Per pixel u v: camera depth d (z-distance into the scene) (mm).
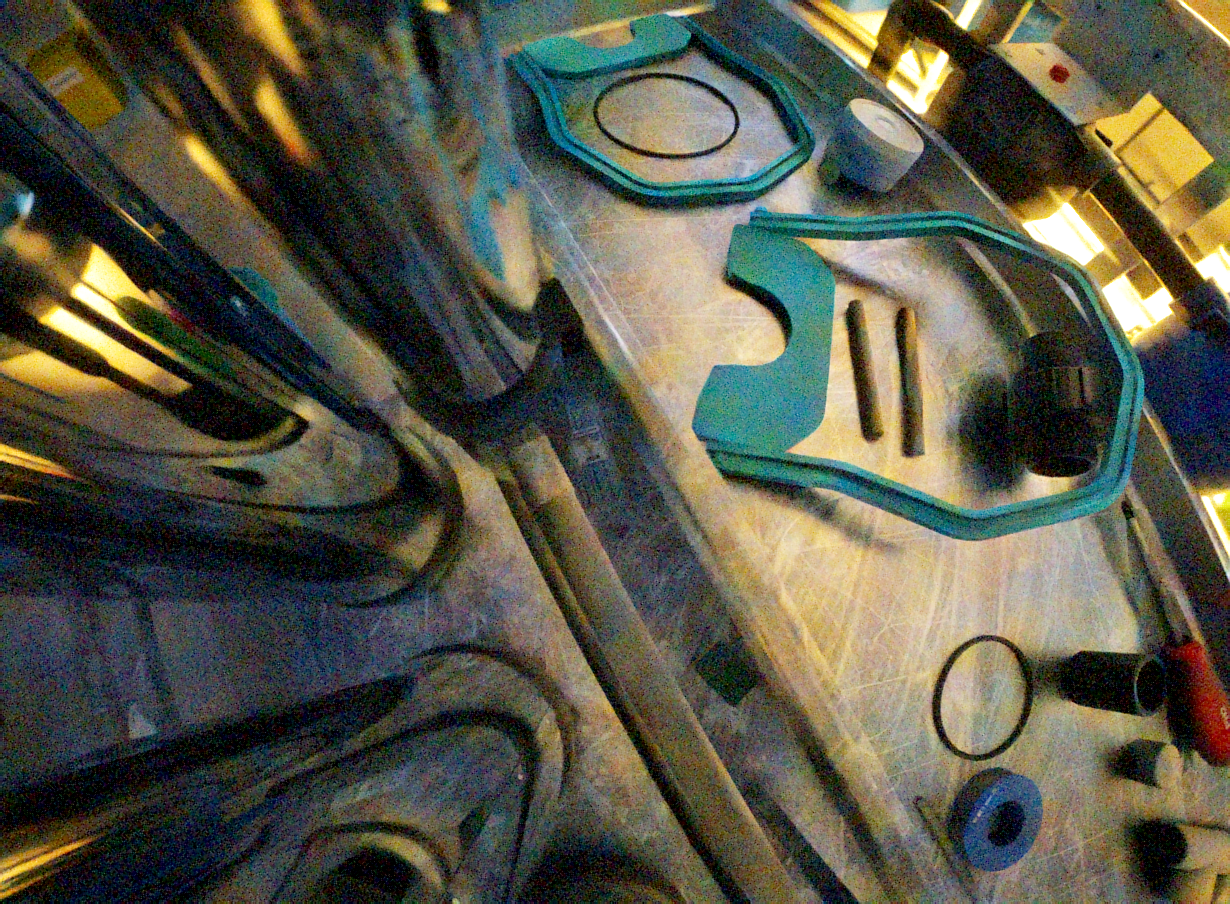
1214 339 205
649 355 262
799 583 229
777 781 692
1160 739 200
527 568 786
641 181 290
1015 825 181
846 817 153
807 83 347
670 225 290
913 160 274
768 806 625
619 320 222
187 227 1115
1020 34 1107
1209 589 207
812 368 253
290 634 819
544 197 244
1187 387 214
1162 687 169
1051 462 235
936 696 210
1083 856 180
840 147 289
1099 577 232
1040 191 272
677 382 258
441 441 844
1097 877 175
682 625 767
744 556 163
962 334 276
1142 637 220
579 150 301
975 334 277
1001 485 247
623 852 651
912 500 206
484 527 802
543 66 328
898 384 263
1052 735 204
